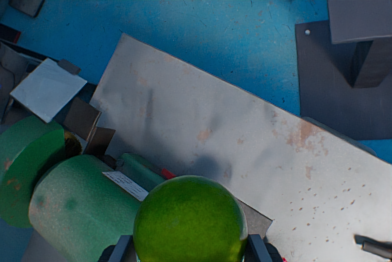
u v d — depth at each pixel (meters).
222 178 0.510
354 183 0.435
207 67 1.490
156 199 0.141
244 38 1.433
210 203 0.137
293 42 1.347
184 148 0.539
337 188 0.444
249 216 0.384
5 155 0.394
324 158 0.454
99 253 0.347
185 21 1.555
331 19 0.431
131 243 0.149
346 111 1.234
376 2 0.409
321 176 0.453
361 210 0.429
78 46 1.810
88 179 0.398
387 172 0.420
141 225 0.139
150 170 0.508
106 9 1.755
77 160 0.422
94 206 0.371
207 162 0.521
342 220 0.437
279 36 1.373
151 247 0.132
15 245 0.872
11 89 1.182
